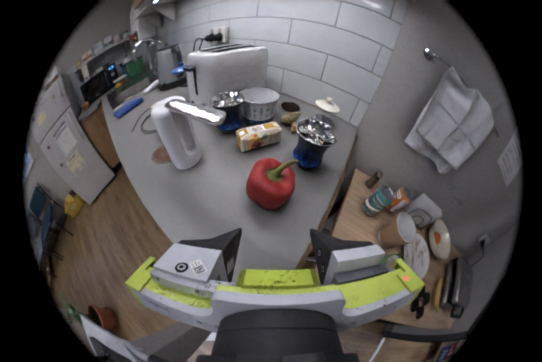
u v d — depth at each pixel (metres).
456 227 0.356
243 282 0.051
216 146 0.345
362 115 0.443
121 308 0.492
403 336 0.401
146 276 0.060
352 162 0.599
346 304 0.055
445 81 0.151
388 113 0.377
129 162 0.288
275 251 0.229
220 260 0.084
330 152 0.378
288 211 0.272
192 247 0.086
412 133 0.334
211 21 0.414
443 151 0.251
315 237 0.128
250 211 0.264
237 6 0.324
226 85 0.339
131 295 0.611
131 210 1.026
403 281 0.056
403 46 0.199
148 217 1.032
